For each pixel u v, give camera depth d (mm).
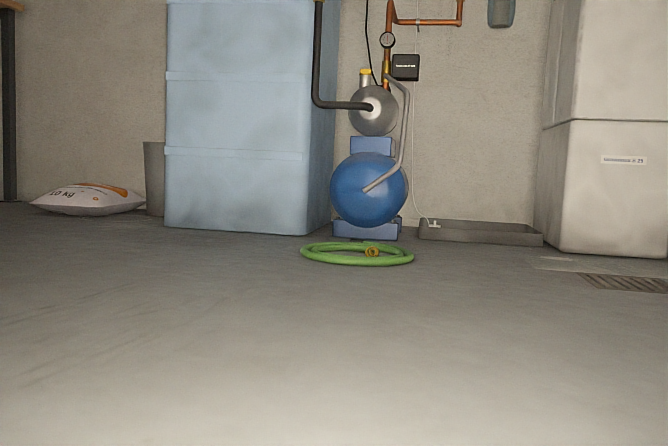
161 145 2186
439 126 2262
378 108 1765
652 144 1654
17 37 2552
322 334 795
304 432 504
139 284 1049
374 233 1840
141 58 2457
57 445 461
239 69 1811
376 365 682
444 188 2281
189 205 1885
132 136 2499
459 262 1472
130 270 1171
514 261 1532
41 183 2601
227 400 563
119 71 2481
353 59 2297
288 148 1807
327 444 484
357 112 1785
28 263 1193
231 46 1808
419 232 1920
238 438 487
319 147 1983
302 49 1771
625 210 1685
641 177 1668
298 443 484
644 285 1289
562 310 1004
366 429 515
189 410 537
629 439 520
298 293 1037
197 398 564
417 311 948
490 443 500
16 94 2580
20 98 2578
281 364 670
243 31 1797
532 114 2195
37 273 1101
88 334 747
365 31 2262
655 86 1638
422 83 2257
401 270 1318
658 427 548
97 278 1082
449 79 2238
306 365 671
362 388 609
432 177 2286
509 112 2210
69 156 2563
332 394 590
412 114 2276
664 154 1651
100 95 2507
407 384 627
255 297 992
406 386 621
